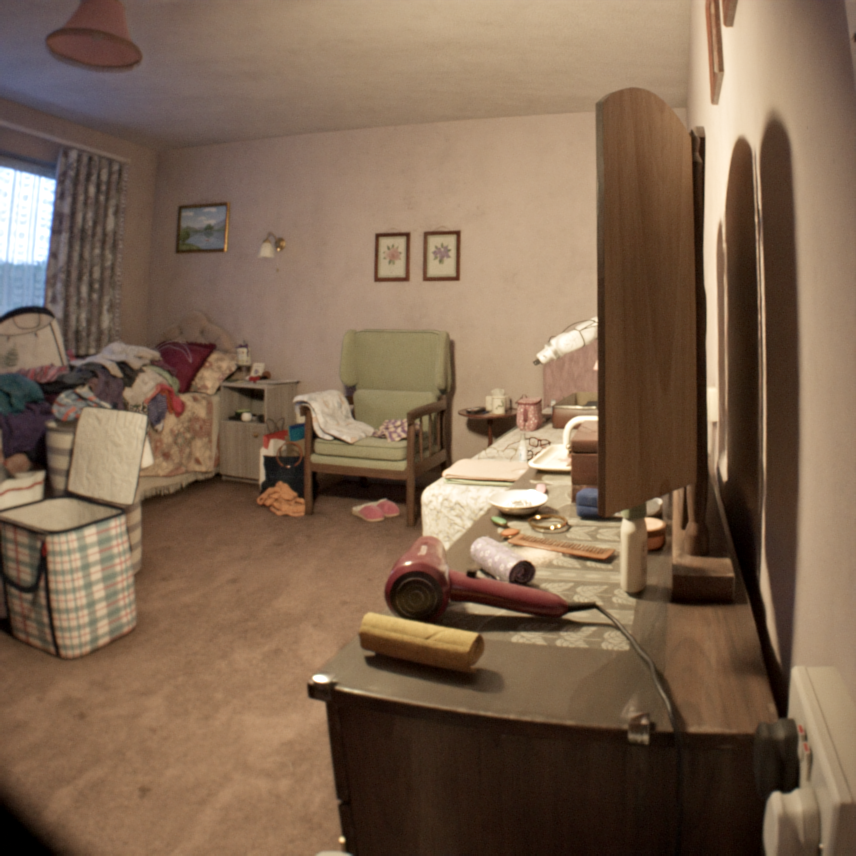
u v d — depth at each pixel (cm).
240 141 439.2
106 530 167.3
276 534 284.0
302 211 424.1
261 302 423.2
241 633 182.4
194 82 320.9
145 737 119.6
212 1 235.5
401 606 62.6
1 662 133.8
